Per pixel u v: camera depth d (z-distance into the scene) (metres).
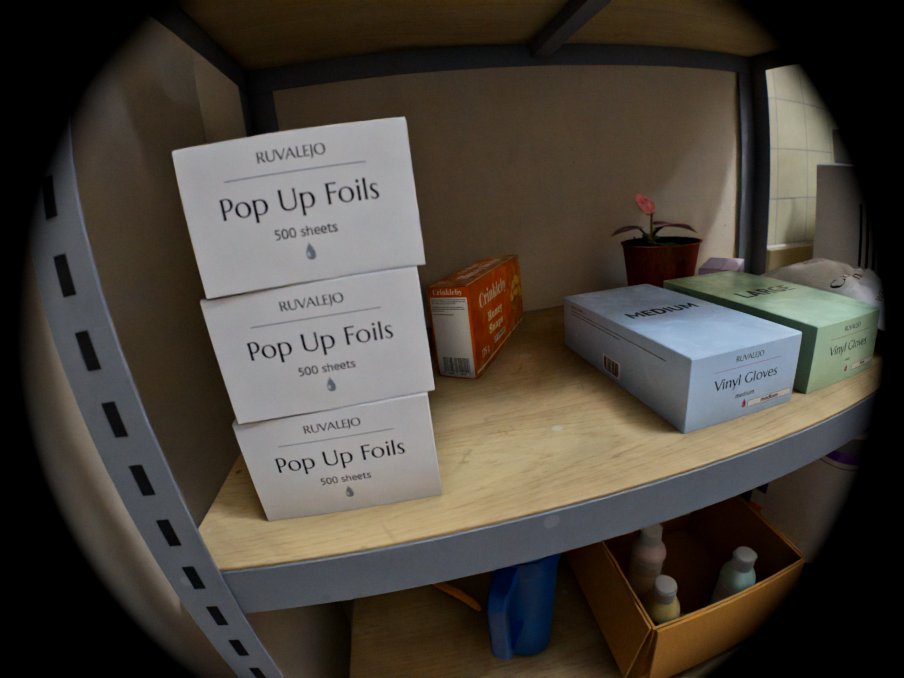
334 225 0.205
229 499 0.277
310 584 0.223
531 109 0.583
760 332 0.293
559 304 0.682
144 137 0.363
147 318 0.345
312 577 0.222
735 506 0.531
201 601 0.213
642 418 0.316
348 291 0.215
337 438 0.239
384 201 0.206
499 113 0.577
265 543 0.232
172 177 0.419
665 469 0.253
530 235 0.639
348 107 0.541
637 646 0.389
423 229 0.608
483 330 0.436
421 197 0.594
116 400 0.171
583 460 0.277
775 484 0.543
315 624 0.617
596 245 0.662
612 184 0.637
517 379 0.417
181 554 0.201
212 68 0.494
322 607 0.674
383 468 0.250
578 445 0.294
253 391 0.222
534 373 0.426
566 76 0.576
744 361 0.277
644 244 0.569
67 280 0.152
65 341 0.159
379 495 0.255
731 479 0.259
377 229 0.210
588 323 0.421
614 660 0.469
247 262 0.201
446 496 0.260
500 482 0.266
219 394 0.468
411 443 0.247
